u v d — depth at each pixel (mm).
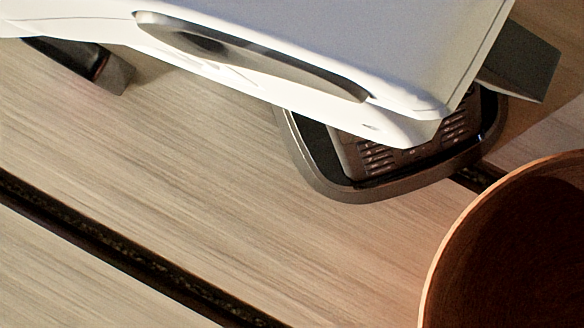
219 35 192
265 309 538
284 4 188
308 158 516
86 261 541
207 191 541
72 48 488
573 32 537
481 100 511
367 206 538
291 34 188
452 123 491
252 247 539
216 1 188
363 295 536
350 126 323
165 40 204
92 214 542
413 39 187
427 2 187
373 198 530
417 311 535
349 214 538
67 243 542
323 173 512
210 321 538
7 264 543
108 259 542
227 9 188
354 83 195
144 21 195
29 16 206
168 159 542
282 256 538
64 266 542
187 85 543
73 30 213
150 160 542
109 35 215
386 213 537
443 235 536
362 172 508
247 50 192
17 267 542
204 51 209
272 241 539
